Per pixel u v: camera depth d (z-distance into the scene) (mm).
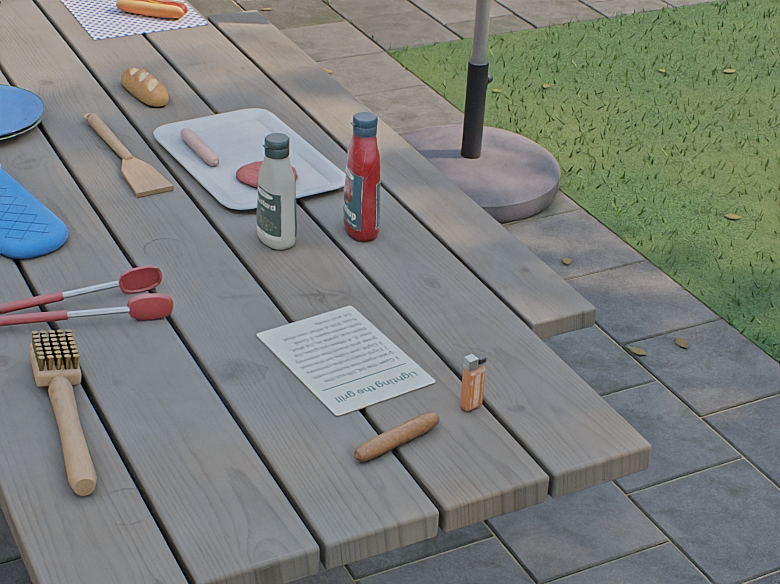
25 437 1680
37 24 2804
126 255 2075
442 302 1980
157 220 2145
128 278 1953
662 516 2756
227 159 2322
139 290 1967
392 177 2962
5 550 2591
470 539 2675
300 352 1854
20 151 2323
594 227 3750
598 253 3632
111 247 2070
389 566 2604
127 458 1662
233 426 1716
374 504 1604
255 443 1698
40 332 1791
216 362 1831
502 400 1787
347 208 2106
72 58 2665
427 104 4380
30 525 1548
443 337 1904
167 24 2830
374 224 2100
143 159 2318
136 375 1798
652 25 5059
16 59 2649
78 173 2266
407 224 2169
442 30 4925
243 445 1685
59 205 2172
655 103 4428
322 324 1914
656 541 2692
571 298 2579
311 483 1631
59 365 1744
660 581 2598
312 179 2274
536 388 1812
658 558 2651
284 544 1540
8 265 2014
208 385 1786
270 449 1681
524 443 1719
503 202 3714
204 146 2312
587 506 2771
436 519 1602
